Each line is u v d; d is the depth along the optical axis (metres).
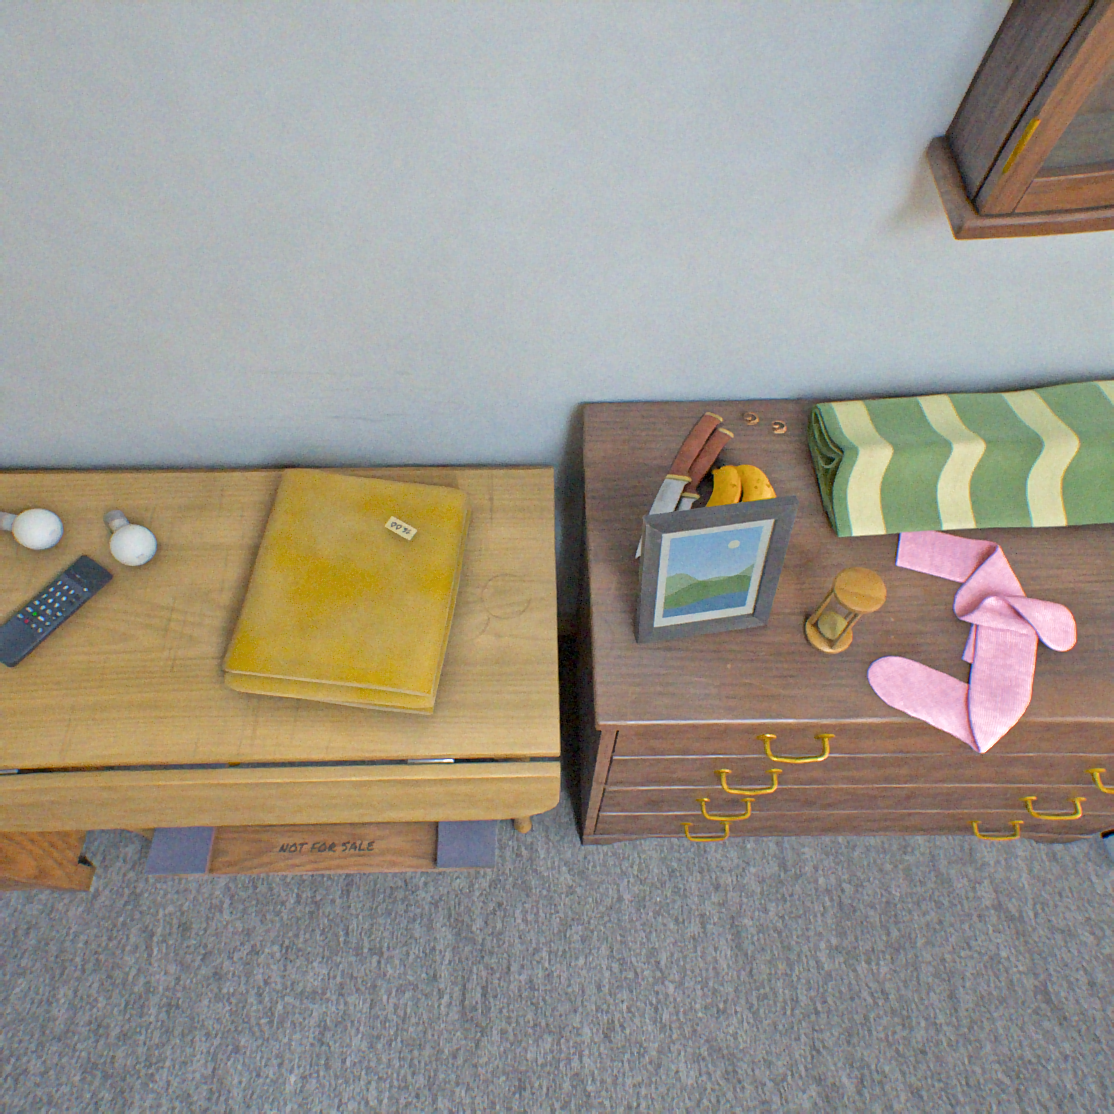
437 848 1.575
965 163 0.822
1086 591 1.040
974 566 1.052
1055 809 1.453
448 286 1.025
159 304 1.047
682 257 0.992
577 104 0.826
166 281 1.015
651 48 0.781
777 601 1.034
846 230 0.963
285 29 0.765
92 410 1.225
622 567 1.059
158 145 0.862
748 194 0.918
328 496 1.159
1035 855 1.706
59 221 0.943
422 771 1.069
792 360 1.151
